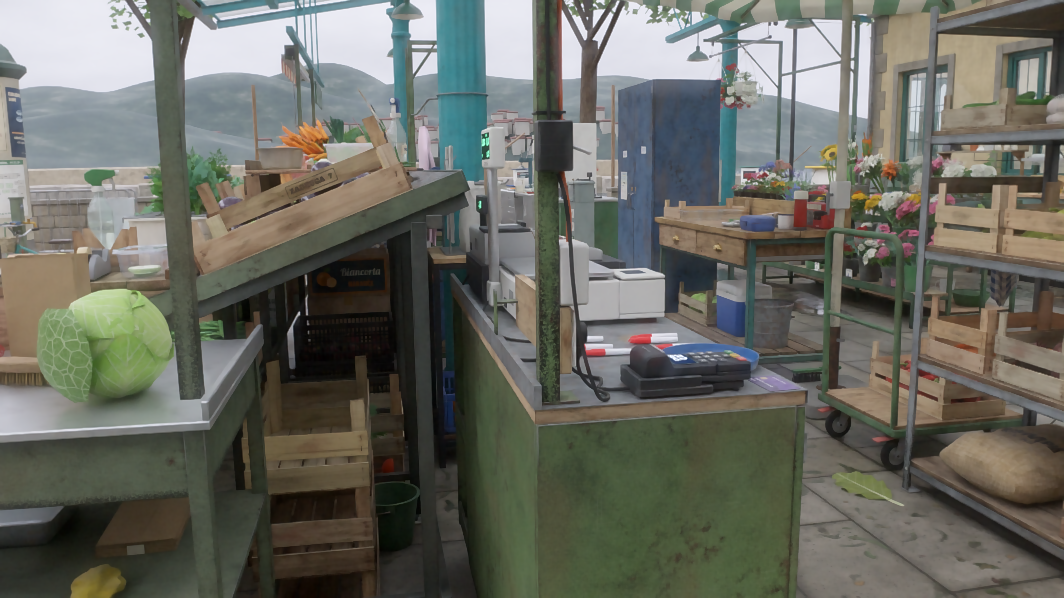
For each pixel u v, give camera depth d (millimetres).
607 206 8422
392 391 3067
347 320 4377
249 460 1898
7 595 1320
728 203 5632
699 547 1255
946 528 2660
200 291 1723
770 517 1271
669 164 5607
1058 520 2425
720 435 1232
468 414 2110
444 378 3653
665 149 5585
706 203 5703
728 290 4878
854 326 6036
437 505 2922
